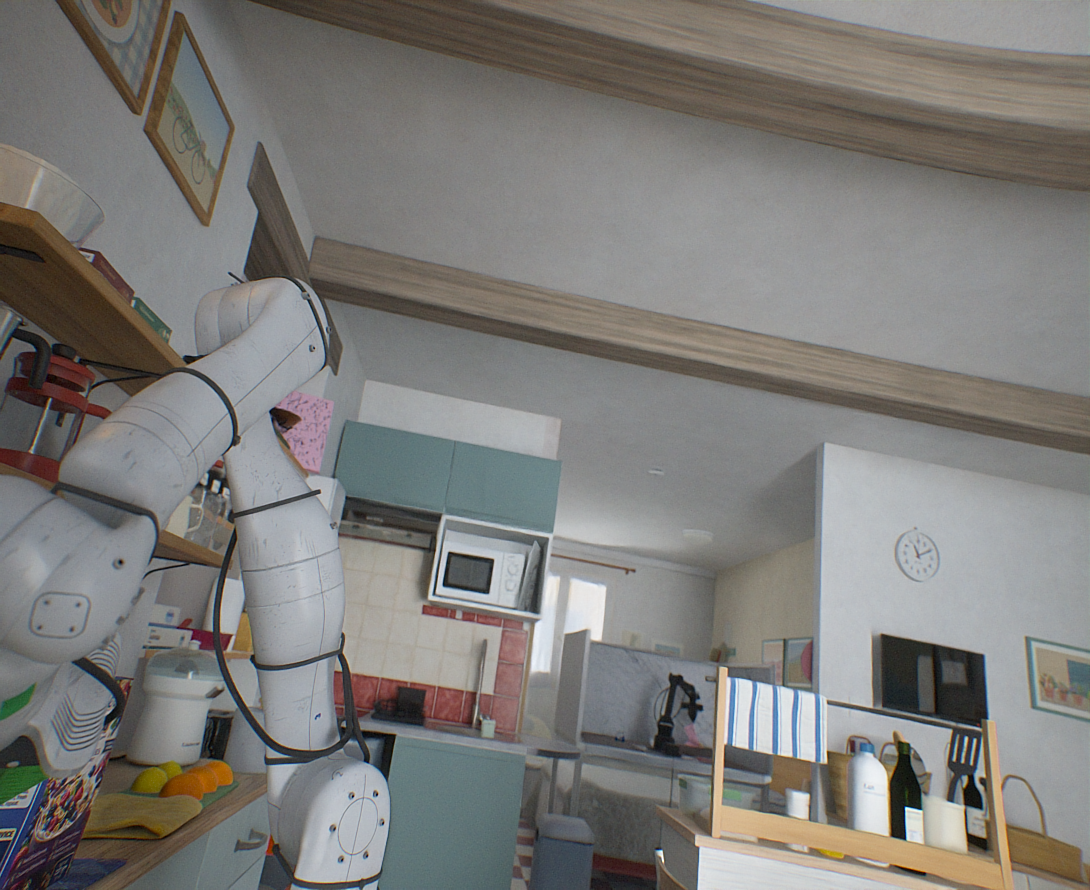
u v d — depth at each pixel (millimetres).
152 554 467
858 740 3685
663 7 1594
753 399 3663
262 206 2245
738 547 7043
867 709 1910
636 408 4028
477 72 1948
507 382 3970
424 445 3830
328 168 2445
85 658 513
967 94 1638
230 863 1476
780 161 2080
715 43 1589
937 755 3730
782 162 2083
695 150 2088
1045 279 2424
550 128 2095
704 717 5230
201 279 1927
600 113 2012
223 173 1971
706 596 8442
